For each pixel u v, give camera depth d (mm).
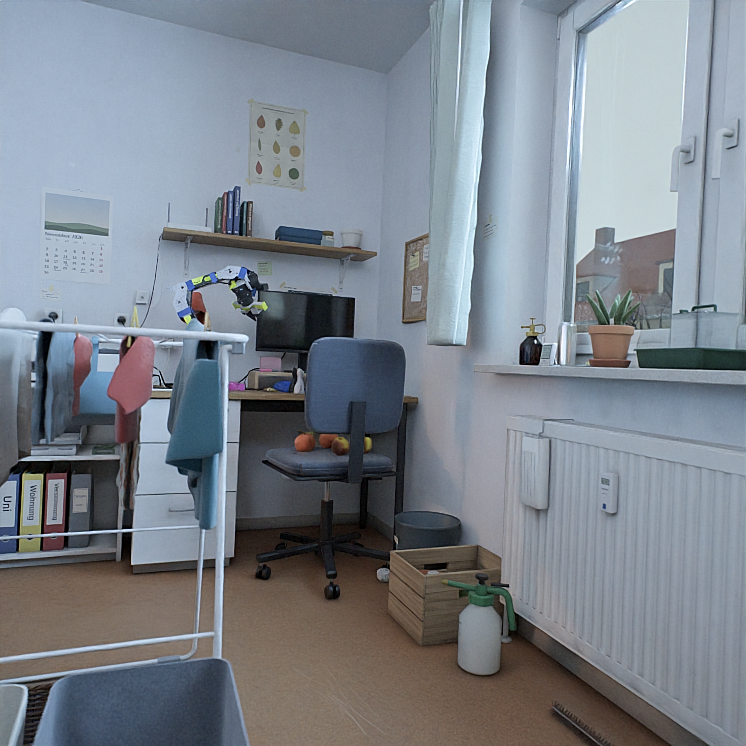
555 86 2255
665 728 1496
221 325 3095
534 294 2257
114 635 1918
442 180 2282
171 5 2839
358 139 3340
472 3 2238
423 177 2905
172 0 2799
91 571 2469
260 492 3183
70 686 872
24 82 2767
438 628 1947
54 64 2808
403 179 3127
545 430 1767
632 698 1593
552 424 1739
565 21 2189
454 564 2254
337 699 1604
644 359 1538
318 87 3253
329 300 3081
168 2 2817
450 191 2208
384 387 2389
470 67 2224
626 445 1478
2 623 1977
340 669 1760
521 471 1796
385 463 2460
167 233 2830
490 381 2288
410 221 3025
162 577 2431
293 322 3020
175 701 920
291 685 1663
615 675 1487
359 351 2325
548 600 1737
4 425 1251
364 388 2350
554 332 2170
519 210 2226
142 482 2410
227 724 883
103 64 2880
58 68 2814
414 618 1974
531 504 1747
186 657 1768
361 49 3145
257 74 3137
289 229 3034
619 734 1511
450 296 2178
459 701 1621
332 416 2299
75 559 2567
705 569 1271
